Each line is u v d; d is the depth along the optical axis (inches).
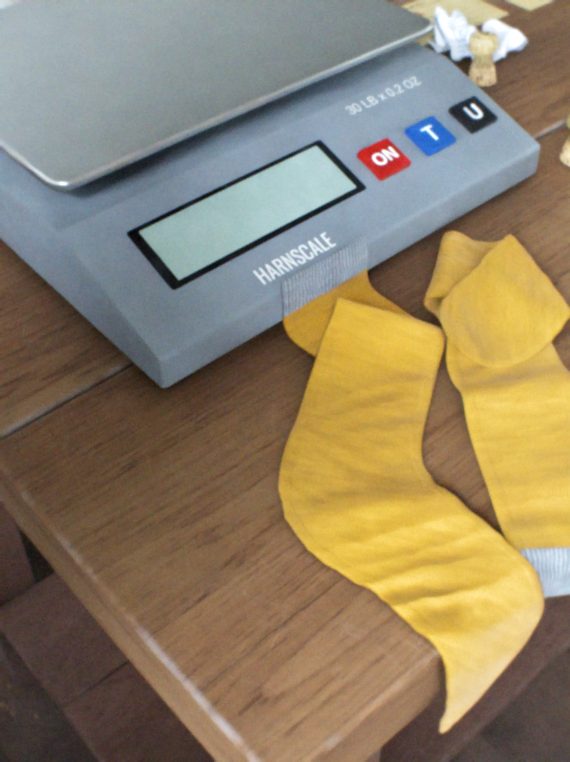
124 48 24.58
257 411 20.02
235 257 21.01
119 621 17.08
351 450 19.09
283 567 17.29
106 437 19.58
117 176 21.96
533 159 24.97
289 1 26.46
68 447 19.41
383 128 24.00
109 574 17.24
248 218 21.60
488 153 24.31
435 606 16.47
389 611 16.59
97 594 17.42
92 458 19.19
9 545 45.09
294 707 15.34
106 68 23.80
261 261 21.12
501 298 21.75
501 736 49.64
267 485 18.64
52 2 26.90
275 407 20.09
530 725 50.01
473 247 23.32
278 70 23.48
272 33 24.99
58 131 21.66
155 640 16.27
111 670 44.34
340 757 15.47
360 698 15.43
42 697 51.78
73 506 18.34
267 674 15.78
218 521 18.05
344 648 16.10
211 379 20.71
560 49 31.56
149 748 41.57
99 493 18.56
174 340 19.68
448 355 20.77
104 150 21.01
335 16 25.69
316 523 17.75
